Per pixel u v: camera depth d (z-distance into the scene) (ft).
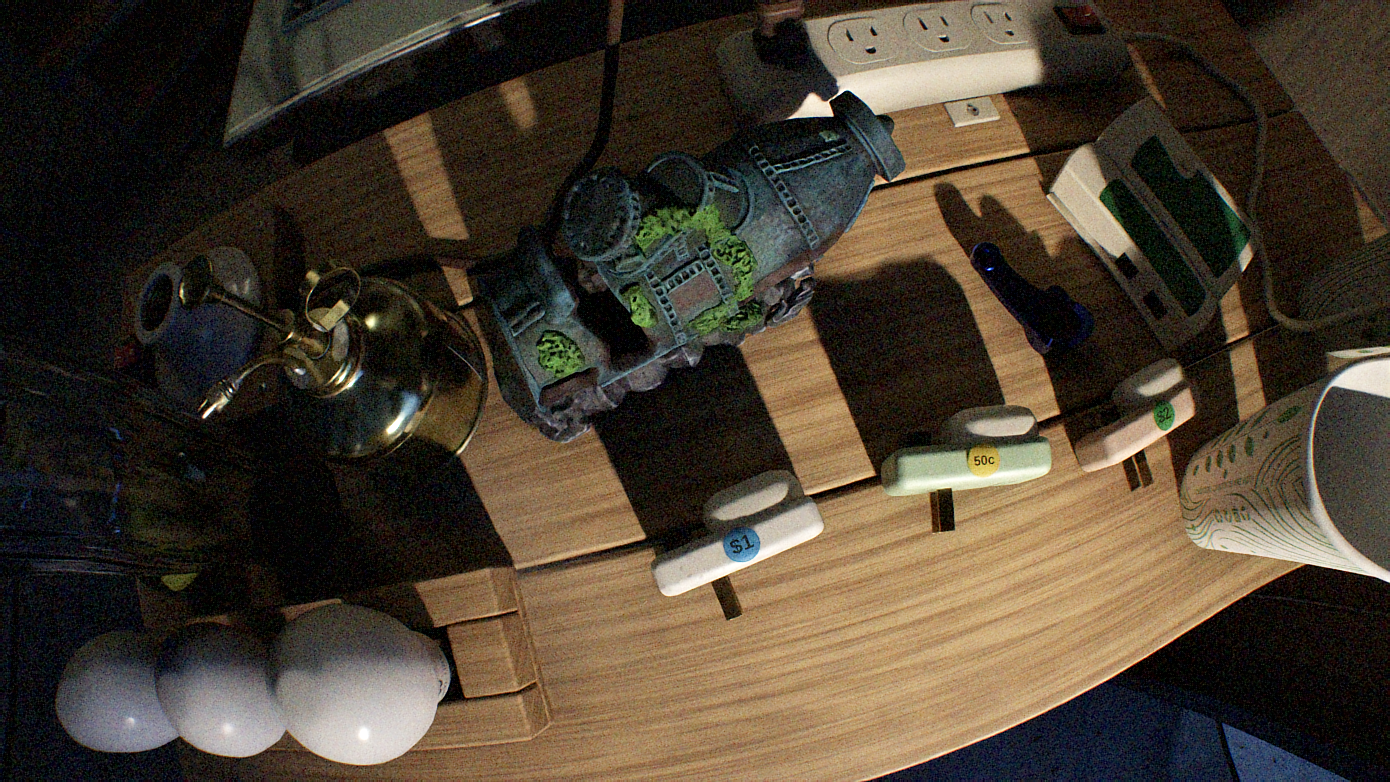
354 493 0.998
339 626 0.612
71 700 0.590
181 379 0.967
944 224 0.961
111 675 0.618
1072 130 0.965
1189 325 0.783
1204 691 1.413
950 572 0.852
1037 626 0.813
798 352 0.950
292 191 1.158
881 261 0.962
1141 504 0.822
